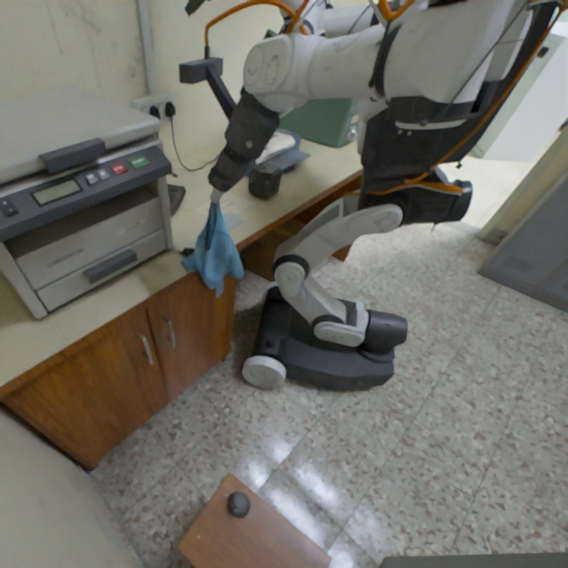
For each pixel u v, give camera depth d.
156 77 1.044
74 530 0.612
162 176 0.651
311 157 1.284
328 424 1.326
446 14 0.298
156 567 1.018
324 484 1.175
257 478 1.190
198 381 1.466
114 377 0.901
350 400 1.397
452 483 1.174
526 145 2.894
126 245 0.760
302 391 1.428
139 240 0.774
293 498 1.145
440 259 2.044
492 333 1.640
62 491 0.725
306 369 1.323
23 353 0.653
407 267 1.994
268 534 0.850
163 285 0.786
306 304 1.260
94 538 0.703
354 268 1.991
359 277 1.935
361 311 1.283
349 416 1.349
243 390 1.433
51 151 0.522
